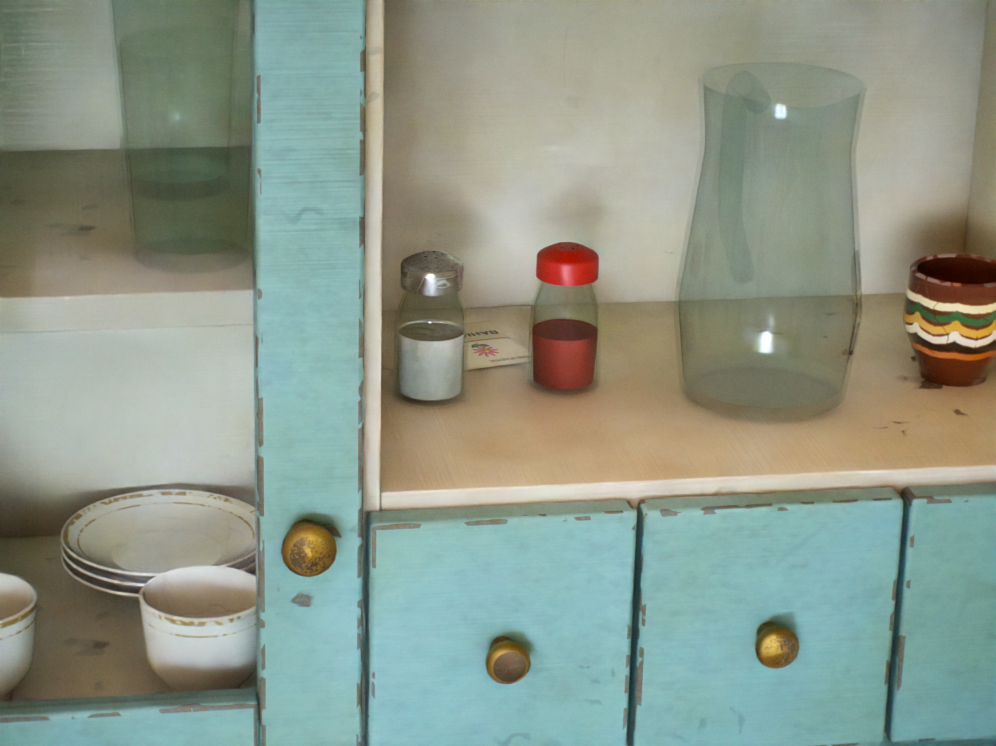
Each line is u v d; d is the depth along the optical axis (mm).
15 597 1336
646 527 1264
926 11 1497
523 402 1372
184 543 1472
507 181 1490
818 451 1318
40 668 1362
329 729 1273
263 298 1189
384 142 1469
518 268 1510
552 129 1484
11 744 1247
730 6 1476
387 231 1488
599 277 1521
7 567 1476
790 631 1277
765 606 1290
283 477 1222
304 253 1185
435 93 1464
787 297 1543
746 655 1298
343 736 1276
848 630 1303
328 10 1147
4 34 1411
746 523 1272
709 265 1530
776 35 1487
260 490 1223
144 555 1456
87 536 1459
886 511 1283
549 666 1282
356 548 1241
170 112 1442
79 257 1263
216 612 1358
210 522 1488
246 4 1428
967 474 1306
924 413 1372
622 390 1392
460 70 1462
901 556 1302
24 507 1510
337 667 1262
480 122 1475
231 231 1307
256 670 1365
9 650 1297
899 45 1501
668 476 1283
